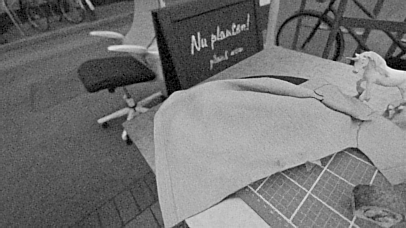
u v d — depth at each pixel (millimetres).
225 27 893
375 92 382
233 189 240
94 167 1335
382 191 193
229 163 259
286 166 244
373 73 327
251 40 1028
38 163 1419
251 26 998
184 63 810
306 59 523
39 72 2850
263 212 225
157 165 294
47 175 1323
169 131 324
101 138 1563
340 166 261
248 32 997
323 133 267
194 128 325
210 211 235
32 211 1124
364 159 266
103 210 1088
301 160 250
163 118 374
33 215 1103
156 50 1297
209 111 323
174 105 367
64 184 1250
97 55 3171
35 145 1579
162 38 810
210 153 280
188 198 247
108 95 2097
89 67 1278
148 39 1281
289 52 570
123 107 1883
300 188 243
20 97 2282
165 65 920
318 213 218
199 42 827
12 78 2783
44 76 2709
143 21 1371
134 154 1392
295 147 271
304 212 221
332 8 1436
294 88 303
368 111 339
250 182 236
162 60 888
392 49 1469
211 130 317
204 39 839
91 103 2004
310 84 380
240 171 246
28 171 1368
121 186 1196
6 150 1568
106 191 1179
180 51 775
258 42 1061
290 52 569
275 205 230
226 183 244
